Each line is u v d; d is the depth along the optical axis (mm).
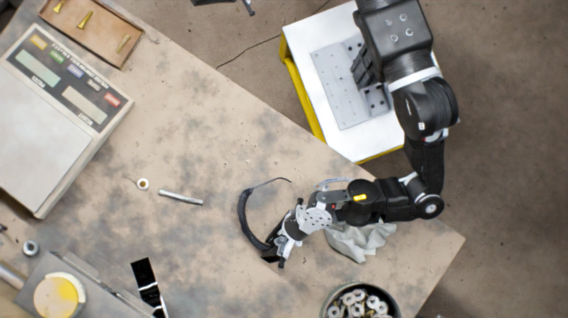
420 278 2936
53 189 2853
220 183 2945
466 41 3867
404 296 2934
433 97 2638
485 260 3837
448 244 2940
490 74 3862
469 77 3862
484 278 3835
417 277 2936
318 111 3382
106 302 2455
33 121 2859
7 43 2959
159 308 2866
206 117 2952
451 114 2669
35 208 2850
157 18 3868
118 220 2941
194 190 2944
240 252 2938
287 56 3706
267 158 2948
